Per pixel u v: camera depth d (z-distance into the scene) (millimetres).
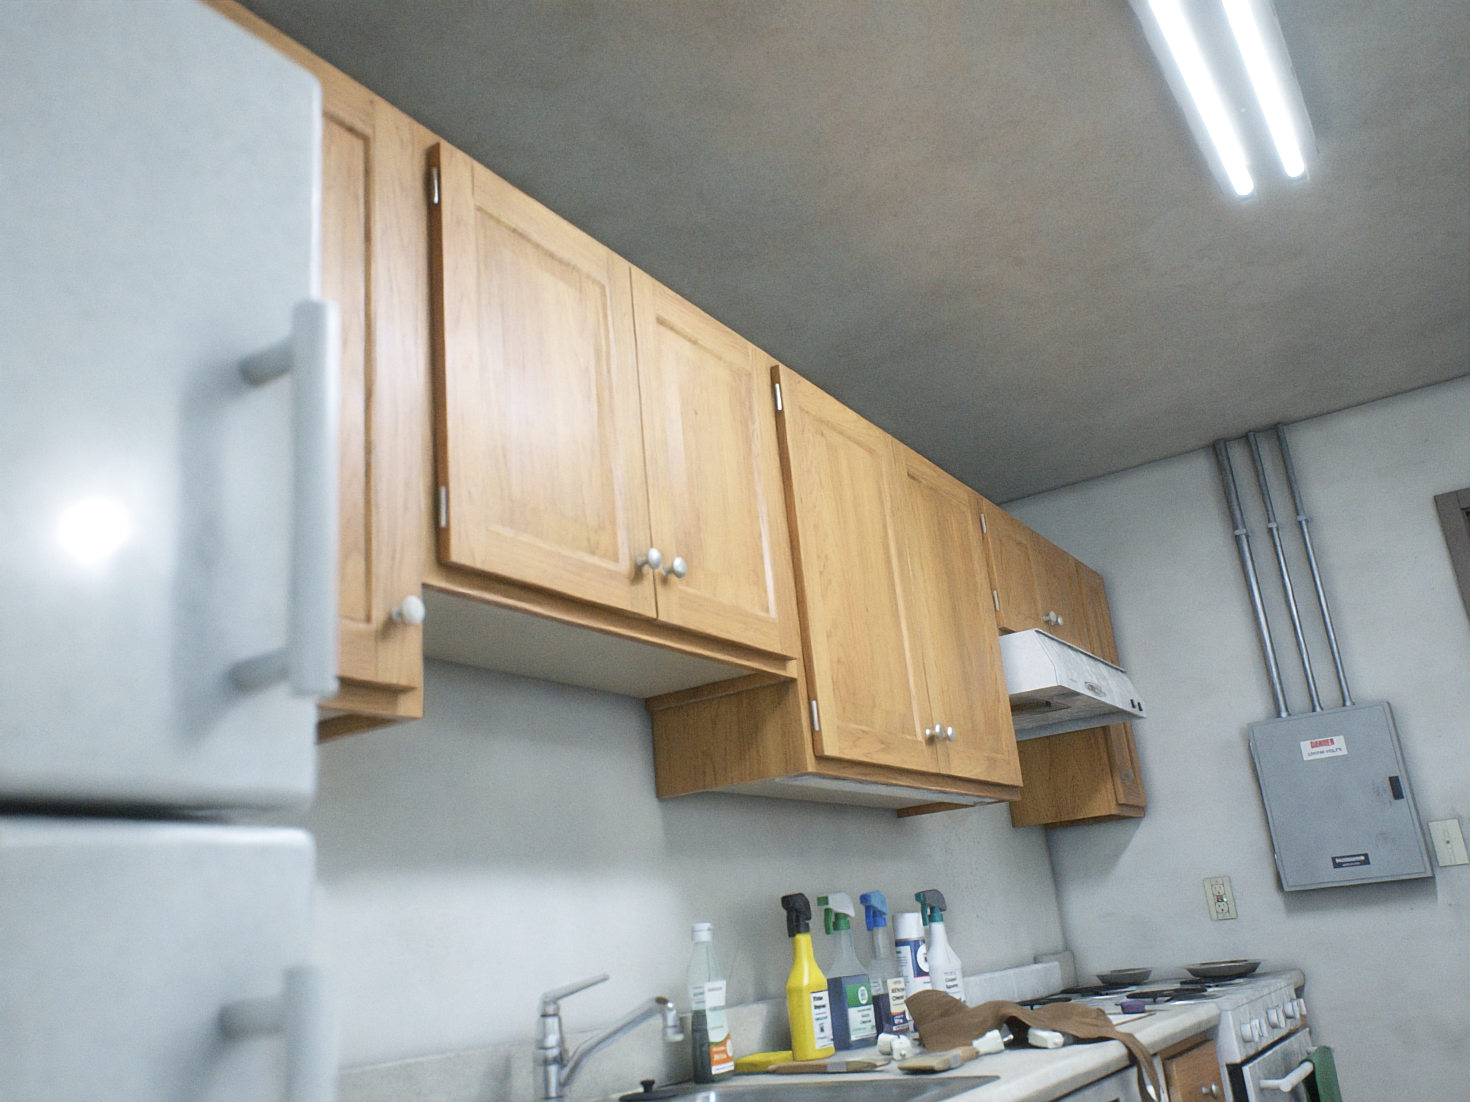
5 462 549
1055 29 1967
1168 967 3570
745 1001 2241
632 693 2152
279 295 709
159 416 622
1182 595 3771
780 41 1933
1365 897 3344
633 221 2363
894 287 2698
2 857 507
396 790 1669
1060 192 2409
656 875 2109
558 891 1891
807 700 2071
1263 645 3577
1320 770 3372
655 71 1971
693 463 1905
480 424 1494
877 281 2667
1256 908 3480
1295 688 3547
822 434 2346
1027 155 2283
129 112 652
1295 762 3409
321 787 1566
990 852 3407
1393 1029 3246
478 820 1785
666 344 1931
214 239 679
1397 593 3458
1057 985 3382
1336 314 3033
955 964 2724
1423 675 3382
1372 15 2008
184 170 673
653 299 1921
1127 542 3896
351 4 1776
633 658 1907
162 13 687
